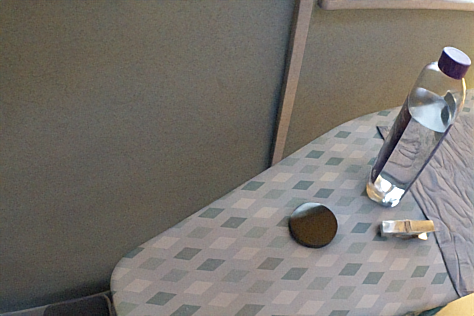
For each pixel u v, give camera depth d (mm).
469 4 578
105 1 381
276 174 468
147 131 586
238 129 672
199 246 392
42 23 366
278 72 591
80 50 419
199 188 782
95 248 824
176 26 451
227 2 449
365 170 478
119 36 428
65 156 553
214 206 430
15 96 425
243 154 742
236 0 451
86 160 581
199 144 664
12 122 454
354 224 417
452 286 354
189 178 738
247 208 430
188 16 445
